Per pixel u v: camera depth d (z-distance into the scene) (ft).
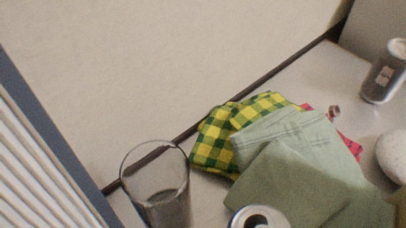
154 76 1.127
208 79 1.393
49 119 0.655
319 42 2.049
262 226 0.881
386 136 1.405
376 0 1.783
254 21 1.367
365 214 1.250
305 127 1.344
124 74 1.018
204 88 1.416
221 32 1.247
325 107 1.663
